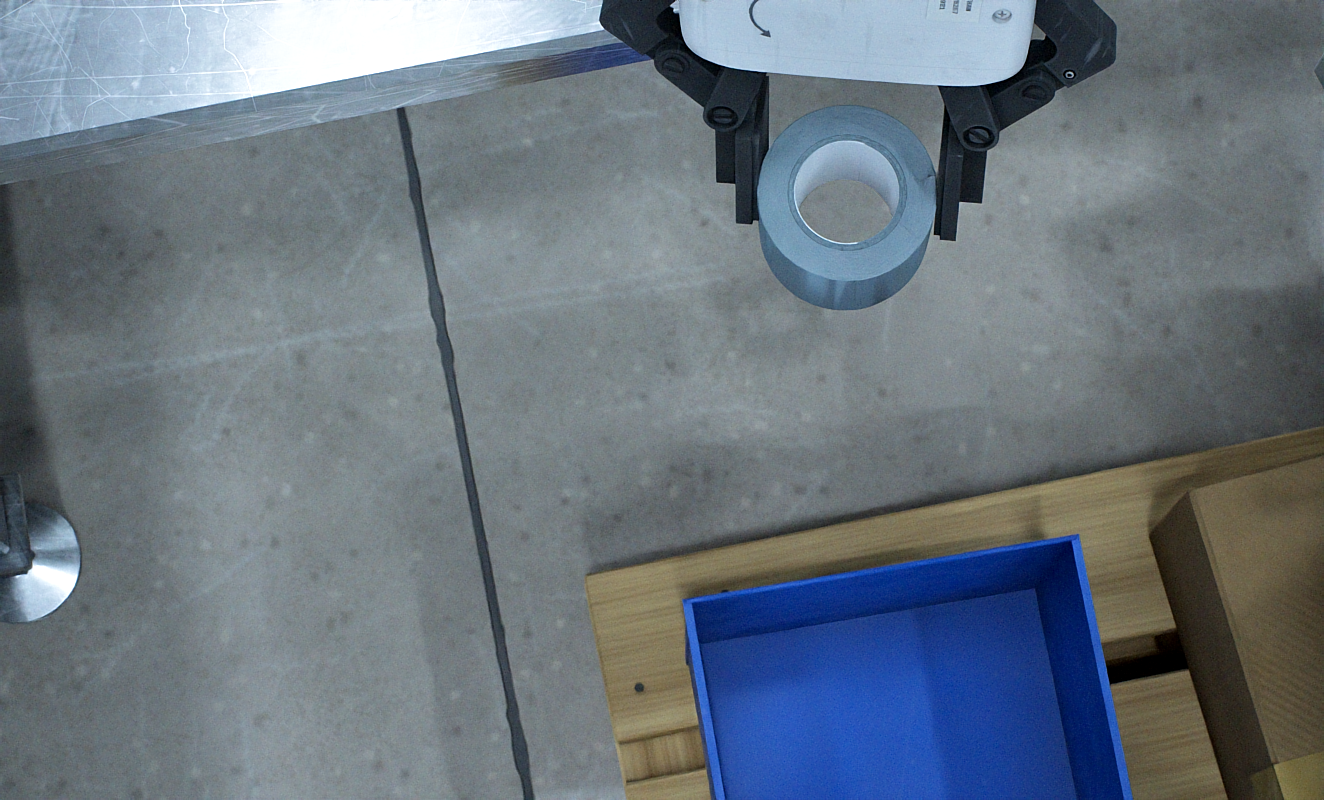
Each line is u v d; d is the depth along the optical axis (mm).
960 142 763
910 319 1697
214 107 888
